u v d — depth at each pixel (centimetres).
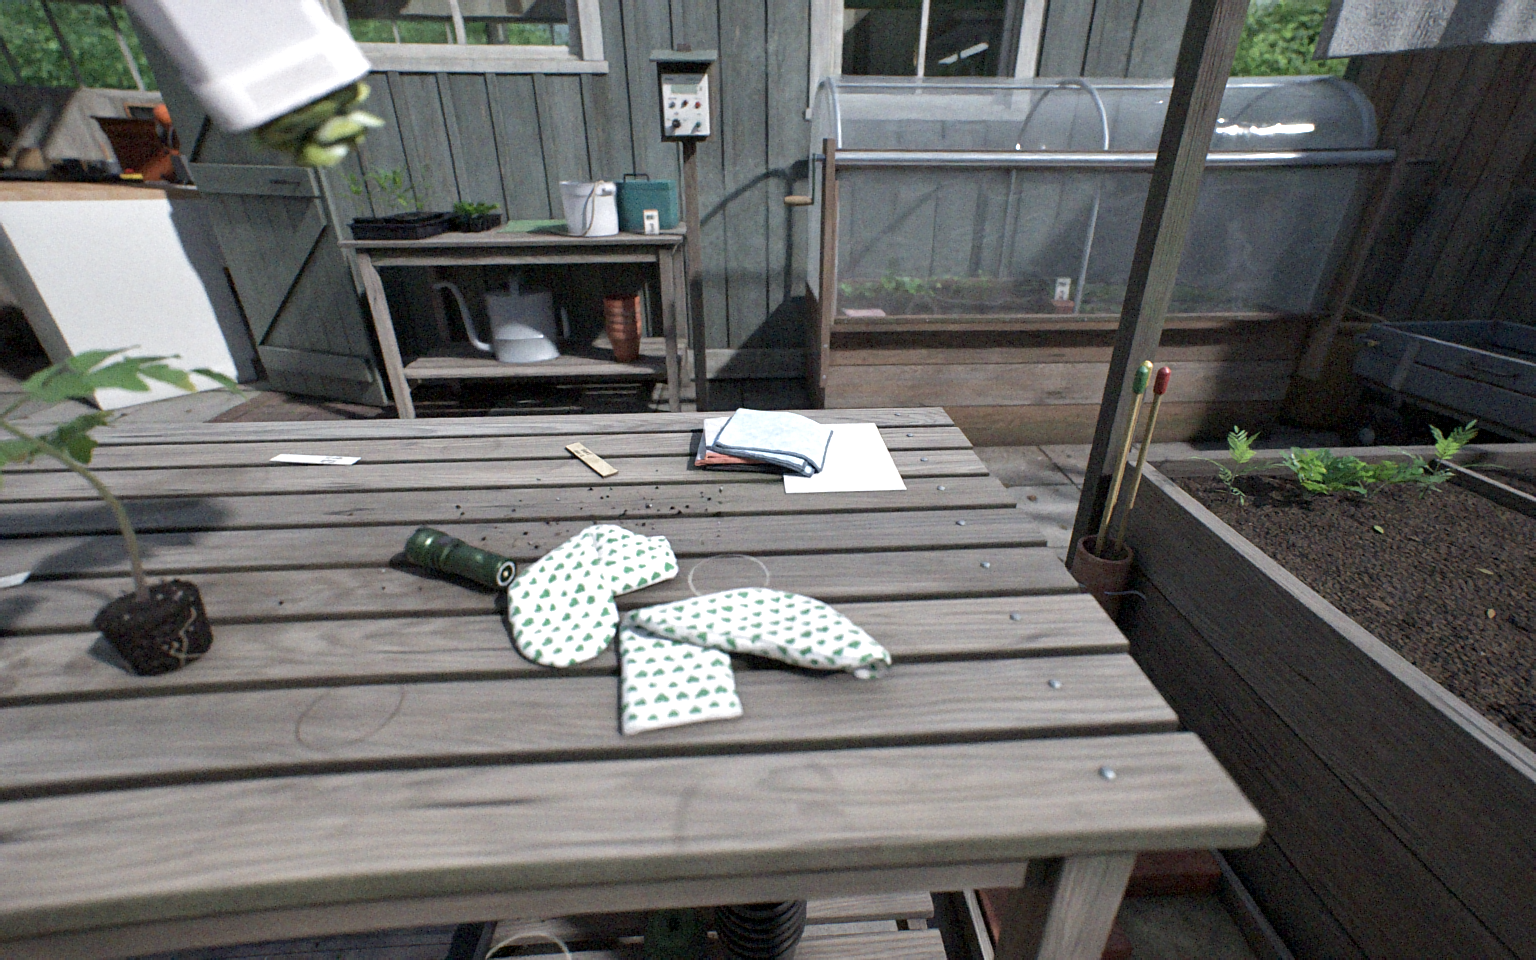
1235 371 261.2
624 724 39.7
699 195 303.5
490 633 47.9
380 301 254.7
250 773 38.0
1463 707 74.5
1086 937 41.2
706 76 227.5
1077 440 270.5
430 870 32.3
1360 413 251.2
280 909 36.7
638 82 281.4
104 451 76.3
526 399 318.2
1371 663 81.2
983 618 49.7
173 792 36.3
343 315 289.6
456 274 311.8
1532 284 241.3
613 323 276.1
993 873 39.4
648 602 51.5
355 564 56.2
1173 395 264.2
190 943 37.3
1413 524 115.9
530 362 286.7
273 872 32.3
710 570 55.2
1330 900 88.9
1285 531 114.6
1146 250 123.5
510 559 51.7
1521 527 115.8
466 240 248.1
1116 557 128.3
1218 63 108.9
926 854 34.1
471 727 40.1
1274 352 258.8
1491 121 268.0
